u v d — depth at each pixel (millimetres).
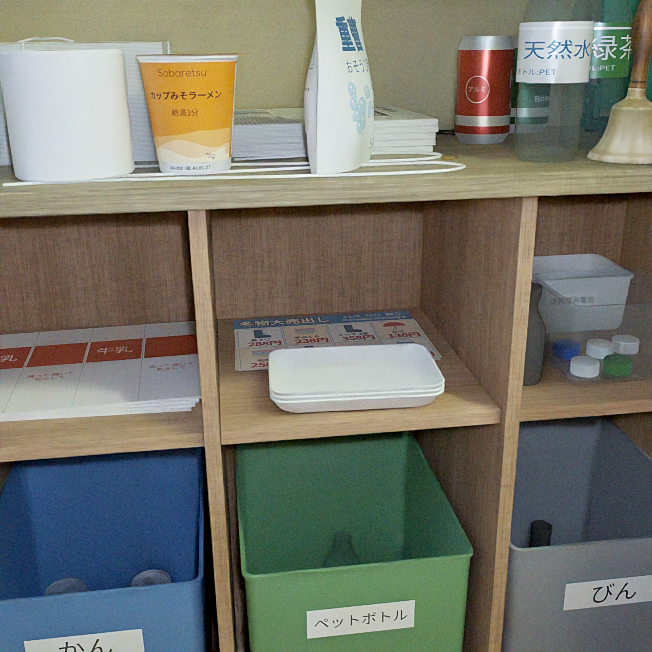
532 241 766
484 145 917
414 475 1181
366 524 1259
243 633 1201
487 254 857
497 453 863
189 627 897
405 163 784
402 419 827
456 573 922
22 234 1052
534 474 1272
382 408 842
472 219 901
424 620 941
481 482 925
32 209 672
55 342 1014
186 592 879
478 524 946
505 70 899
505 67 898
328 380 885
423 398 830
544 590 950
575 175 730
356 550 1272
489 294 858
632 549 947
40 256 1065
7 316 1087
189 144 722
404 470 1232
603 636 991
